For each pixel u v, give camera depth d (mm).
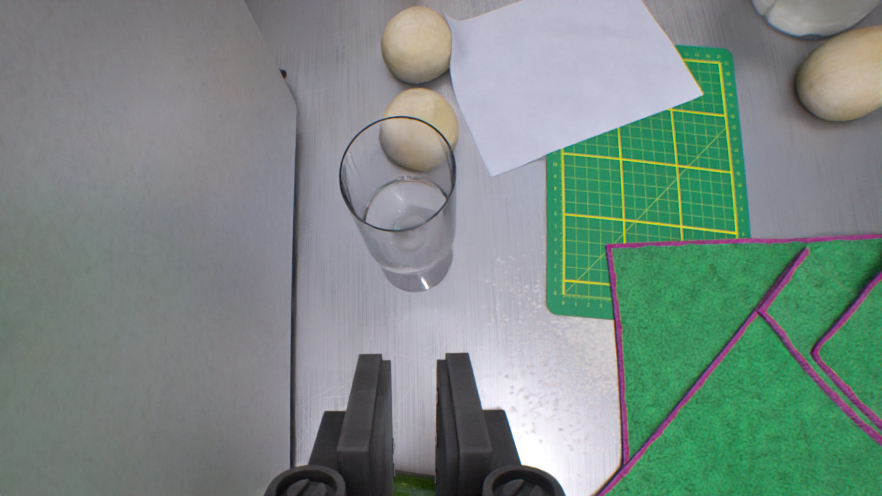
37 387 135
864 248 323
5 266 123
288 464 366
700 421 331
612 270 360
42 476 135
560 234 375
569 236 374
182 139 223
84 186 156
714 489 323
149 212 197
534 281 379
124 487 176
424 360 388
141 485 187
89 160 158
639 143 371
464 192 399
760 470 315
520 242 385
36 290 135
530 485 75
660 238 359
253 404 306
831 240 328
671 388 343
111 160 171
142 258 193
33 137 131
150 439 195
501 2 416
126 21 173
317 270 414
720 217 350
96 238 164
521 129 395
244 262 298
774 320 320
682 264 349
